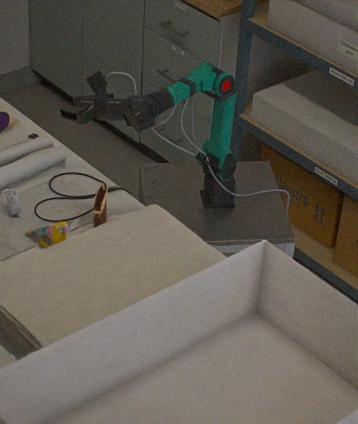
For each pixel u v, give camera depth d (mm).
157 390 2343
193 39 4160
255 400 2335
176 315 2364
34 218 2841
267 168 3247
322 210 4052
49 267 2539
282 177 4169
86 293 2469
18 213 2838
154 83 4465
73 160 3087
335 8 3514
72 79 4963
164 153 4585
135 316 2267
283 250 2982
